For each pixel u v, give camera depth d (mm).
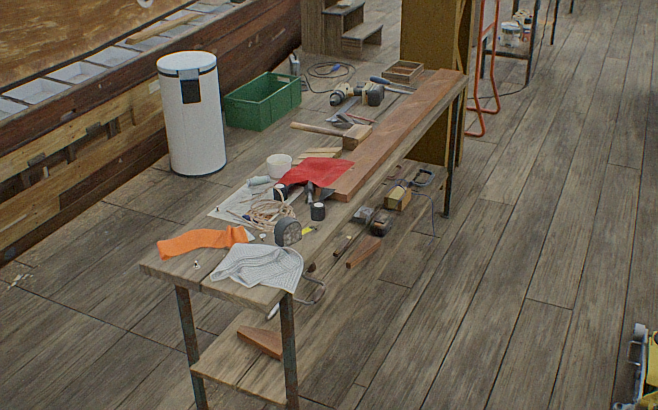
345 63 5816
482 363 2555
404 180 3315
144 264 1851
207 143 3852
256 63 5429
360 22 6269
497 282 3013
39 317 2798
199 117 3751
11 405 2353
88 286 2996
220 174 3965
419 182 3297
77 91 3415
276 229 1906
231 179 3908
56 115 3318
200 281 1787
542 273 3070
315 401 2394
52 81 3876
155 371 2523
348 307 2445
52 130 3305
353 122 2678
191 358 2178
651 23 7187
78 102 3447
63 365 2543
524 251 3231
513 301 2890
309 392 2430
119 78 3717
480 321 2775
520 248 3255
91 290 2969
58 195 3464
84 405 2363
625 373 2489
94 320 2785
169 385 2458
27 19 3768
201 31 4428
